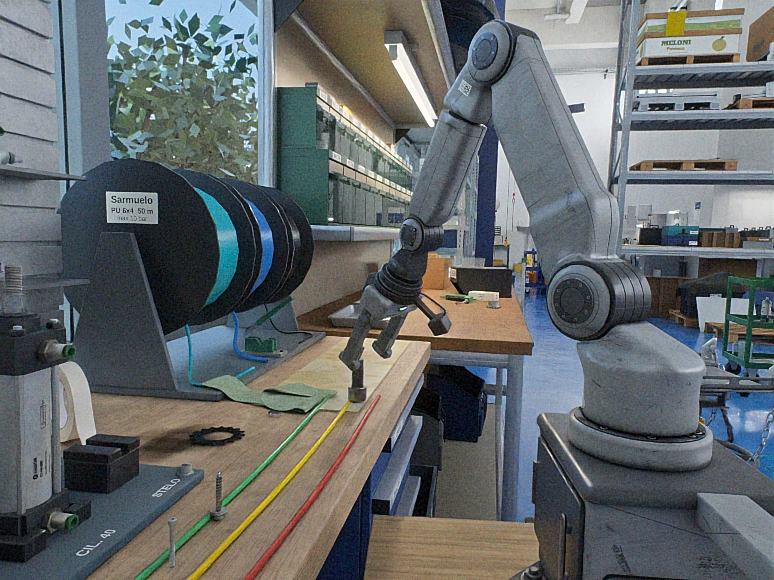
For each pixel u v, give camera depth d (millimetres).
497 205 14889
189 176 1101
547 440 629
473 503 2233
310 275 2013
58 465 516
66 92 1193
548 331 7274
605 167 18405
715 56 8060
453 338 1547
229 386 965
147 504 563
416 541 796
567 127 610
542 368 5238
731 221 10788
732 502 457
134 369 946
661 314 8774
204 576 467
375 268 3131
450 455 2703
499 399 3514
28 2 853
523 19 17485
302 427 810
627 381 521
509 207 19017
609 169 9115
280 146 1627
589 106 18324
